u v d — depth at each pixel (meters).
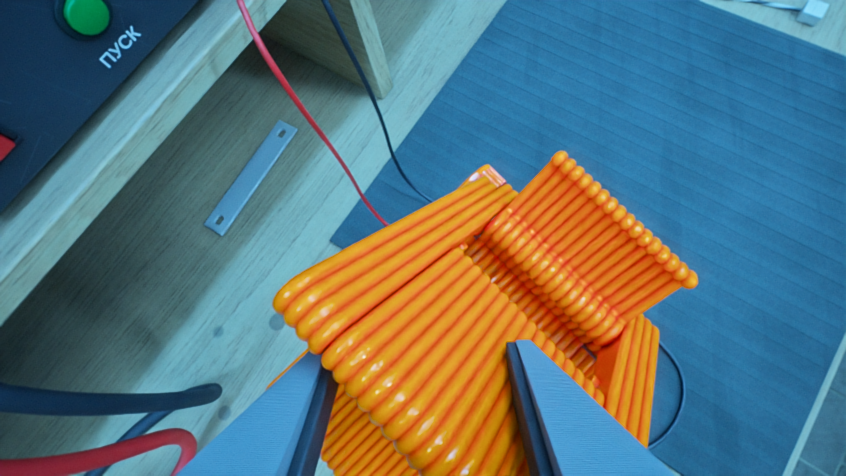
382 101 0.438
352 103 0.441
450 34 0.454
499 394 0.087
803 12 0.406
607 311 0.135
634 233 0.120
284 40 0.458
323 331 0.076
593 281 0.136
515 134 0.407
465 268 0.108
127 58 0.208
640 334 0.137
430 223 0.112
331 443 0.148
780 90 0.392
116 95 0.219
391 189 0.404
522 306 0.154
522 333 0.104
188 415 0.366
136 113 0.215
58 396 0.201
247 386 0.368
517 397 0.082
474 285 0.105
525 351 0.090
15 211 0.205
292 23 0.412
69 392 0.208
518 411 0.081
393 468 0.146
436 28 0.458
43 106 0.189
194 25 0.228
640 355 0.129
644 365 0.125
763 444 0.312
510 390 0.089
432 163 0.407
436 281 0.099
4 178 0.190
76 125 0.204
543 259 0.137
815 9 0.405
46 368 0.391
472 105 0.421
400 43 0.457
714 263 0.353
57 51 0.183
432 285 0.097
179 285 0.402
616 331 0.132
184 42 0.225
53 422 0.376
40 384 0.387
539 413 0.073
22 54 0.173
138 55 0.211
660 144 0.389
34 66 0.179
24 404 0.188
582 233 0.133
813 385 0.320
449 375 0.082
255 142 0.439
